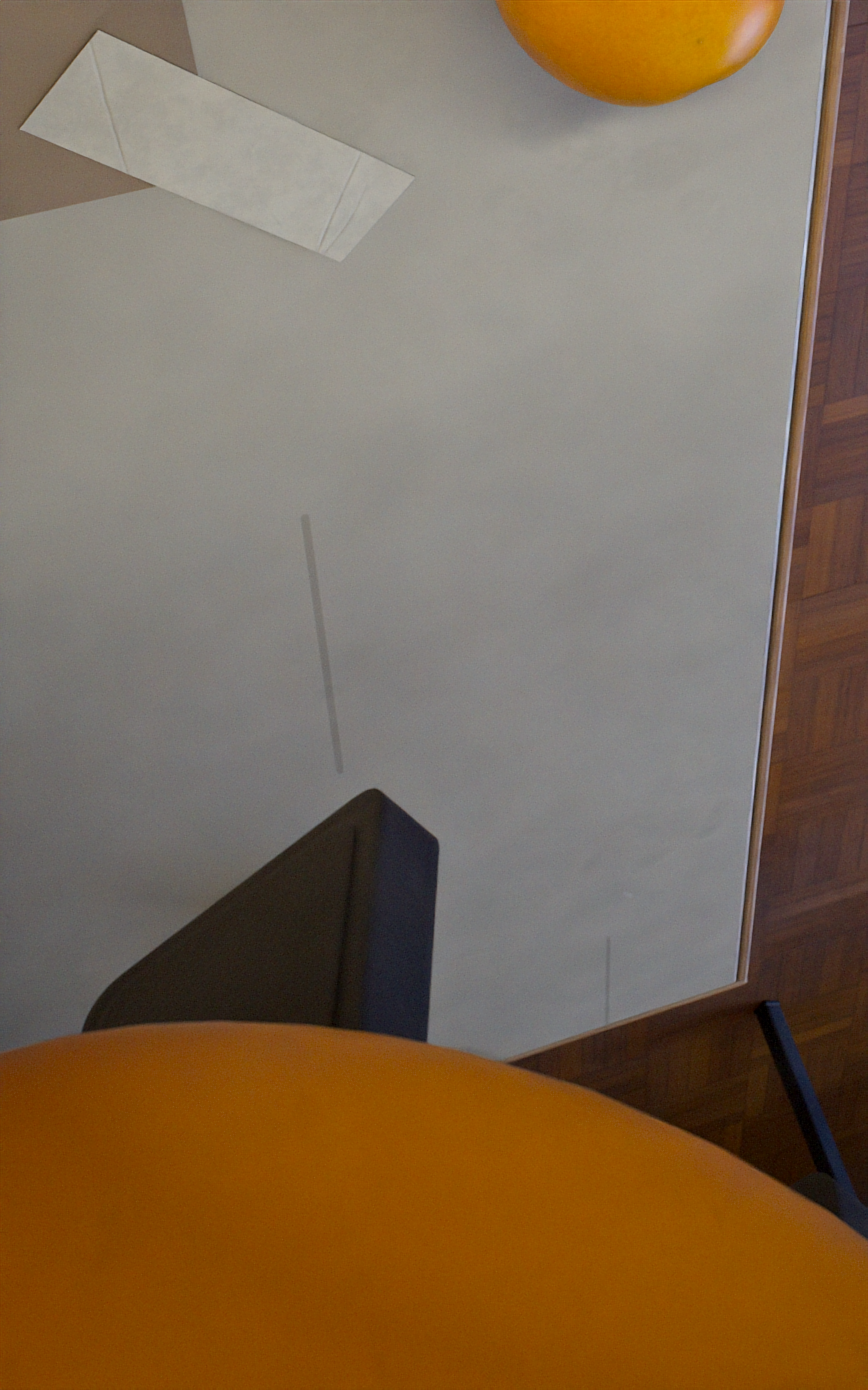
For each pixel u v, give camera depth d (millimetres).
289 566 504
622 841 641
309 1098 77
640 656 579
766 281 494
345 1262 71
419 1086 80
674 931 690
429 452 494
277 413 468
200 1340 67
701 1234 79
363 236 442
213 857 573
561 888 647
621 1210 78
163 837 559
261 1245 71
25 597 480
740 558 565
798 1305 79
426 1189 75
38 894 556
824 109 465
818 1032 2600
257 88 407
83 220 414
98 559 480
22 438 447
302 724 547
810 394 1764
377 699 551
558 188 452
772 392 523
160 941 591
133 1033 81
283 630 519
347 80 413
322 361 462
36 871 550
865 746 2182
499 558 529
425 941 104
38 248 415
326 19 402
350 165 427
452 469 501
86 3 382
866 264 1679
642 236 470
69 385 442
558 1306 72
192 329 443
